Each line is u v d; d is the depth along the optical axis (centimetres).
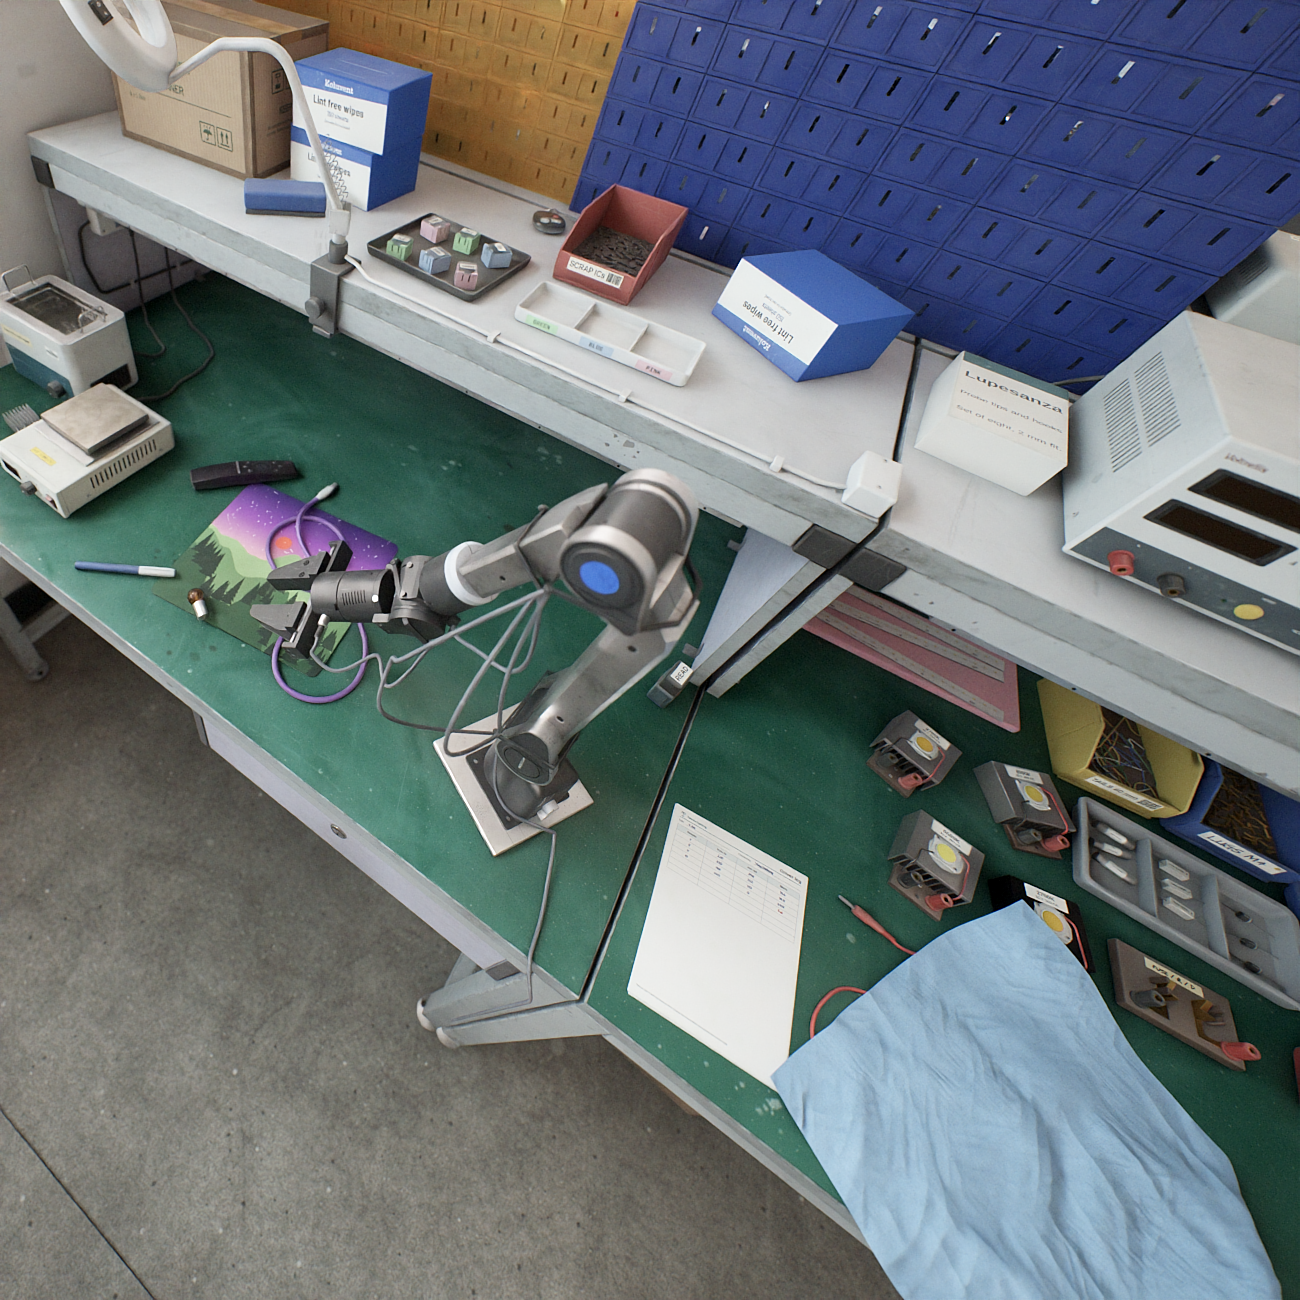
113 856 136.1
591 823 72.0
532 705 64.3
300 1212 105.1
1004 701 86.5
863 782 78.3
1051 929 66.4
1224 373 53.8
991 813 77.2
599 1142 114.1
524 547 47.5
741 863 70.5
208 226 86.4
